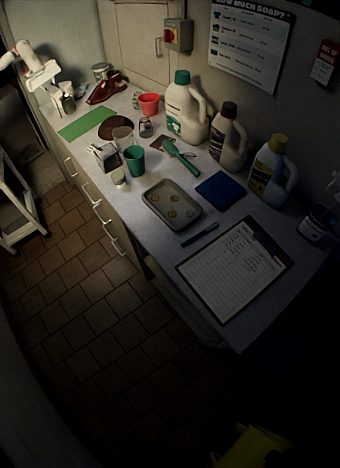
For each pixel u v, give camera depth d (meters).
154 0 0.628
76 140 0.989
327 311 1.465
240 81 0.686
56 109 1.150
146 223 0.776
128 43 0.977
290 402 1.178
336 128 0.518
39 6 0.663
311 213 0.650
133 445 1.066
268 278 0.681
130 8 0.749
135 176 0.862
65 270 1.635
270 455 0.722
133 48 0.982
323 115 0.527
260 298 0.657
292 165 0.642
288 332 0.919
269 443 0.788
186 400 1.231
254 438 0.851
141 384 1.281
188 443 1.080
